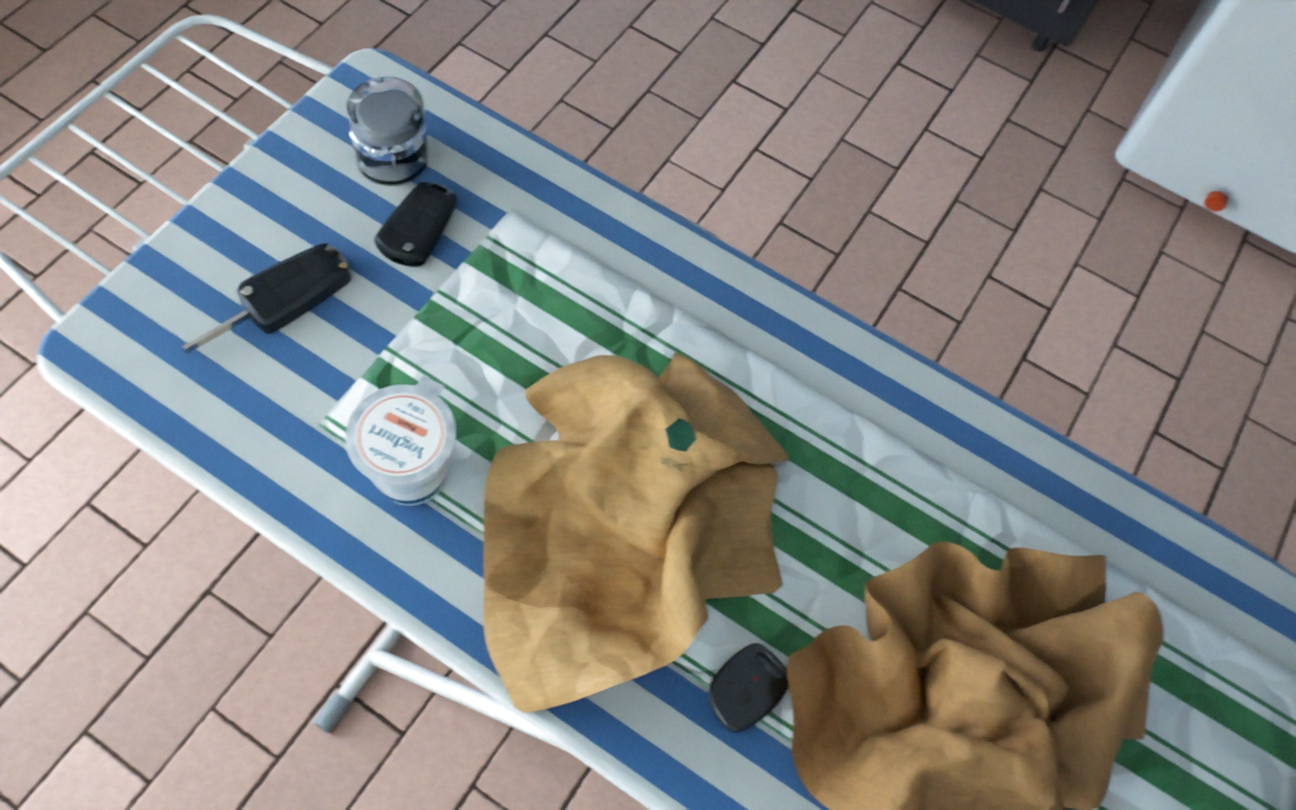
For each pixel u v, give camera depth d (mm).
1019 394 1898
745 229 2023
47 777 1519
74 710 1562
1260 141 1903
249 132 978
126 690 1579
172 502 1712
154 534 1687
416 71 1009
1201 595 821
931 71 2235
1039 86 2235
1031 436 874
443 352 871
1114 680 724
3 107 2046
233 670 1601
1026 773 677
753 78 2196
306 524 803
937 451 862
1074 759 721
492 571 792
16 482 1712
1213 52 1837
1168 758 761
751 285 923
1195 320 1993
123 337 864
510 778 1556
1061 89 2235
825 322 911
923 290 1985
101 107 2060
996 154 2144
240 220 921
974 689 698
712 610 789
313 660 1615
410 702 1596
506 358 874
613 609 776
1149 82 2260
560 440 838
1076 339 1957
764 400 869
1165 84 1942
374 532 803
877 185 2090
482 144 975
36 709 1559
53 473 1722
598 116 2125
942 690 728
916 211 2067
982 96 2212
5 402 1772
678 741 748
